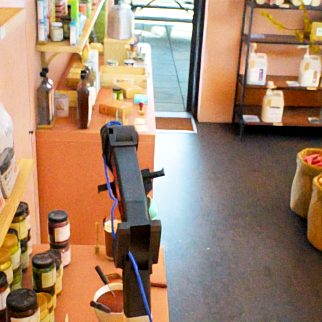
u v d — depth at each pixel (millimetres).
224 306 3019
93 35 4335
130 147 1160
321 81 5306
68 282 1603
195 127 5577
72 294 1554
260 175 4603
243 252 3521
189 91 5913
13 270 1461
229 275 3285
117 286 1365
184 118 5811
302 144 5295
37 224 2839
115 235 1075
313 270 3373
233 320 2917
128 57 3927
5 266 1385
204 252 3500
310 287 3214
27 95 2491
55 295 1466
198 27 5538
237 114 5455
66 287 1582
